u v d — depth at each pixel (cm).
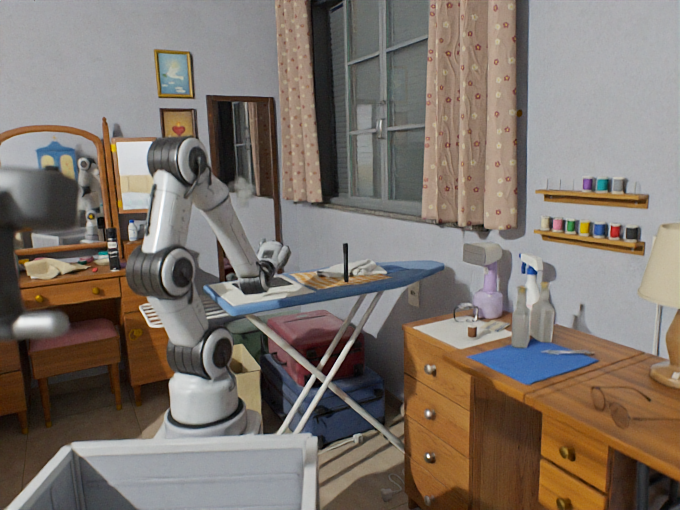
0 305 60.8
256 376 231.5
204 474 115.1
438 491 169.7
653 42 133.2
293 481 115.9
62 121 274.3
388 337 263.5
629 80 139.8
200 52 302.7
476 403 151.9
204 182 118.5
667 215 135.1
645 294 115.2
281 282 180.5
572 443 106.3
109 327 268.5
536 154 169.6
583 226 152.8
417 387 173.5
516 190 170.5
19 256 274.1
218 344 120.7
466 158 178.4
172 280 106.7
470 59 172.8
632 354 134.8
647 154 137.8
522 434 164.2
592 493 103.4
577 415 104.7
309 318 268.9
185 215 112.6
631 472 104.2
